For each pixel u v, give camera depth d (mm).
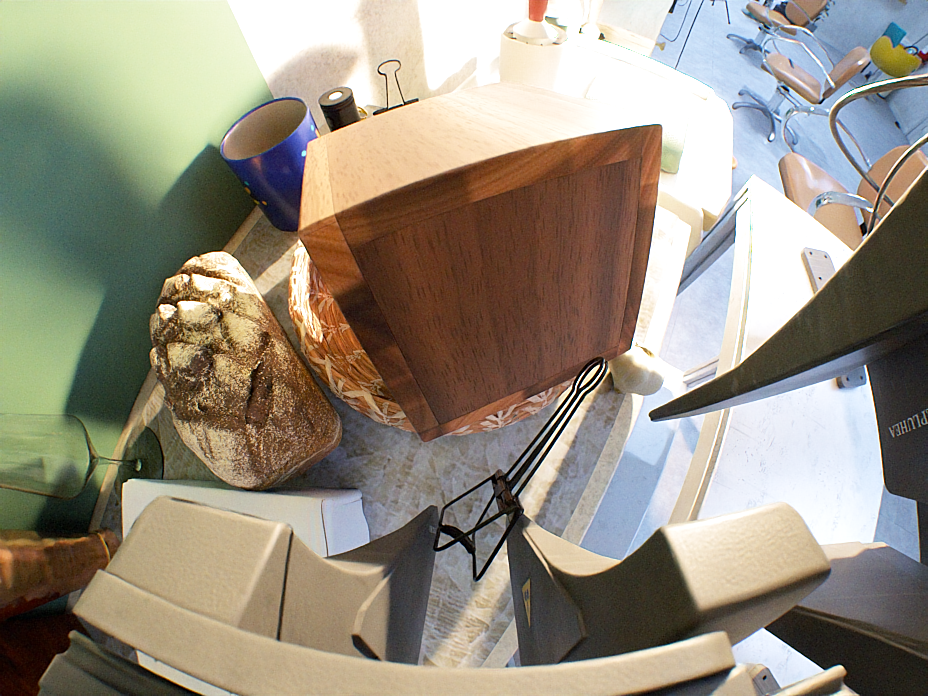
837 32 2298
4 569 104
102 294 196
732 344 341
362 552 73
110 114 136
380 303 118
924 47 1397
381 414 212
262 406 174
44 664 126
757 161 1506
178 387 168
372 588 54
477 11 471
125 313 226
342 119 296
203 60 175
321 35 272
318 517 166
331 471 248
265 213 285
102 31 100
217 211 279
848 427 276
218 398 166
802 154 1565
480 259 119
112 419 242
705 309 1238
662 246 294
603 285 149
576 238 126
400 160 109
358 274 107
